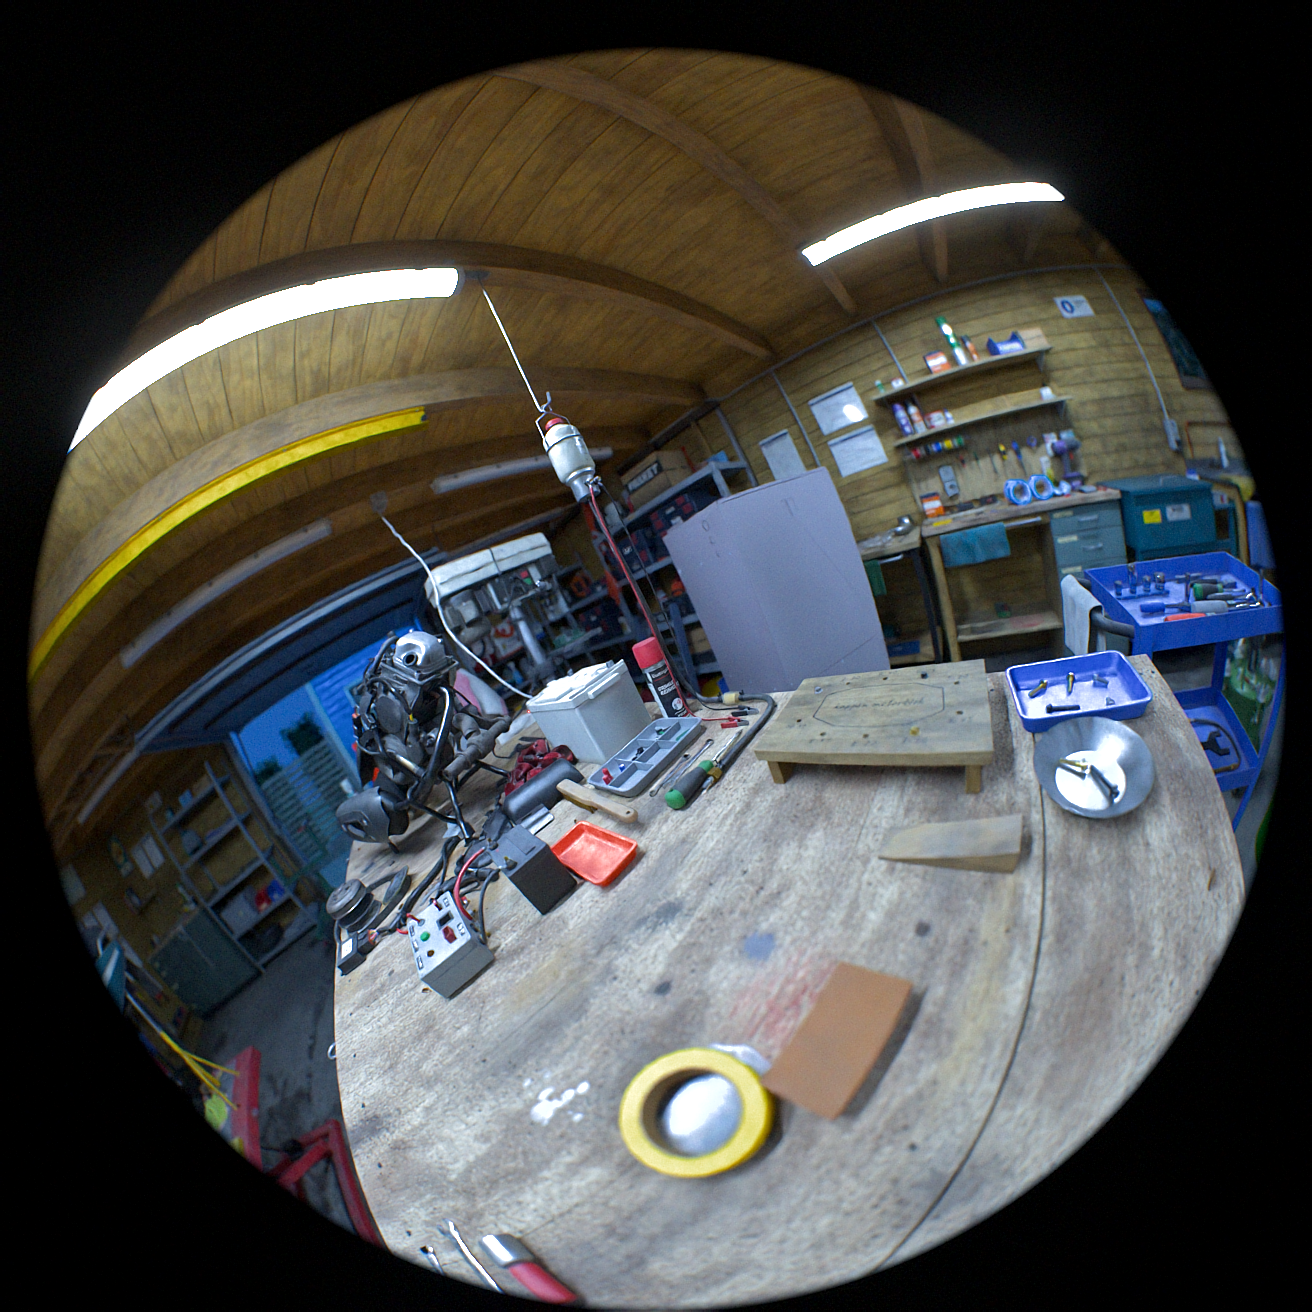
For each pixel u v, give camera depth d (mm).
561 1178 93
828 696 510
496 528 2855
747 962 265
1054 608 1143
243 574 857
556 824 644
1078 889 129
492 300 715
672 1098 161
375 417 806
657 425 2443
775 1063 151
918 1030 135
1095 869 127
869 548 1594
